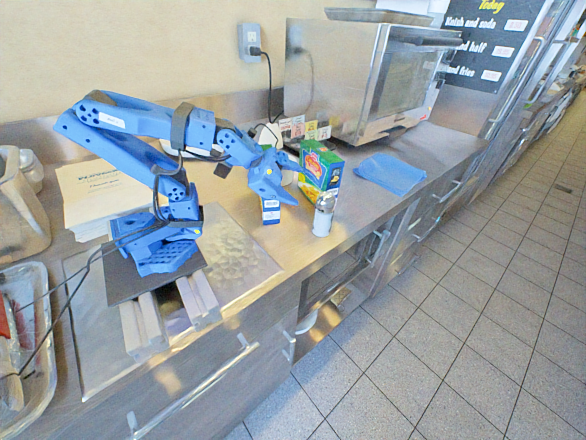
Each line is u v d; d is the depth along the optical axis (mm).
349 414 990
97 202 476
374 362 1152
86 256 428
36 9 532
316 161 522
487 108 981
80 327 332
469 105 1023
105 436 359
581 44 2163
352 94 736
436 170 766
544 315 1389
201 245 464
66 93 637
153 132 260
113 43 646
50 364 281
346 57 703
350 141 812
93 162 603
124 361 303
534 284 1563
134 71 708
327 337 1233
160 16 680
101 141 251
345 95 756
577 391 1087
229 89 922
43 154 655
